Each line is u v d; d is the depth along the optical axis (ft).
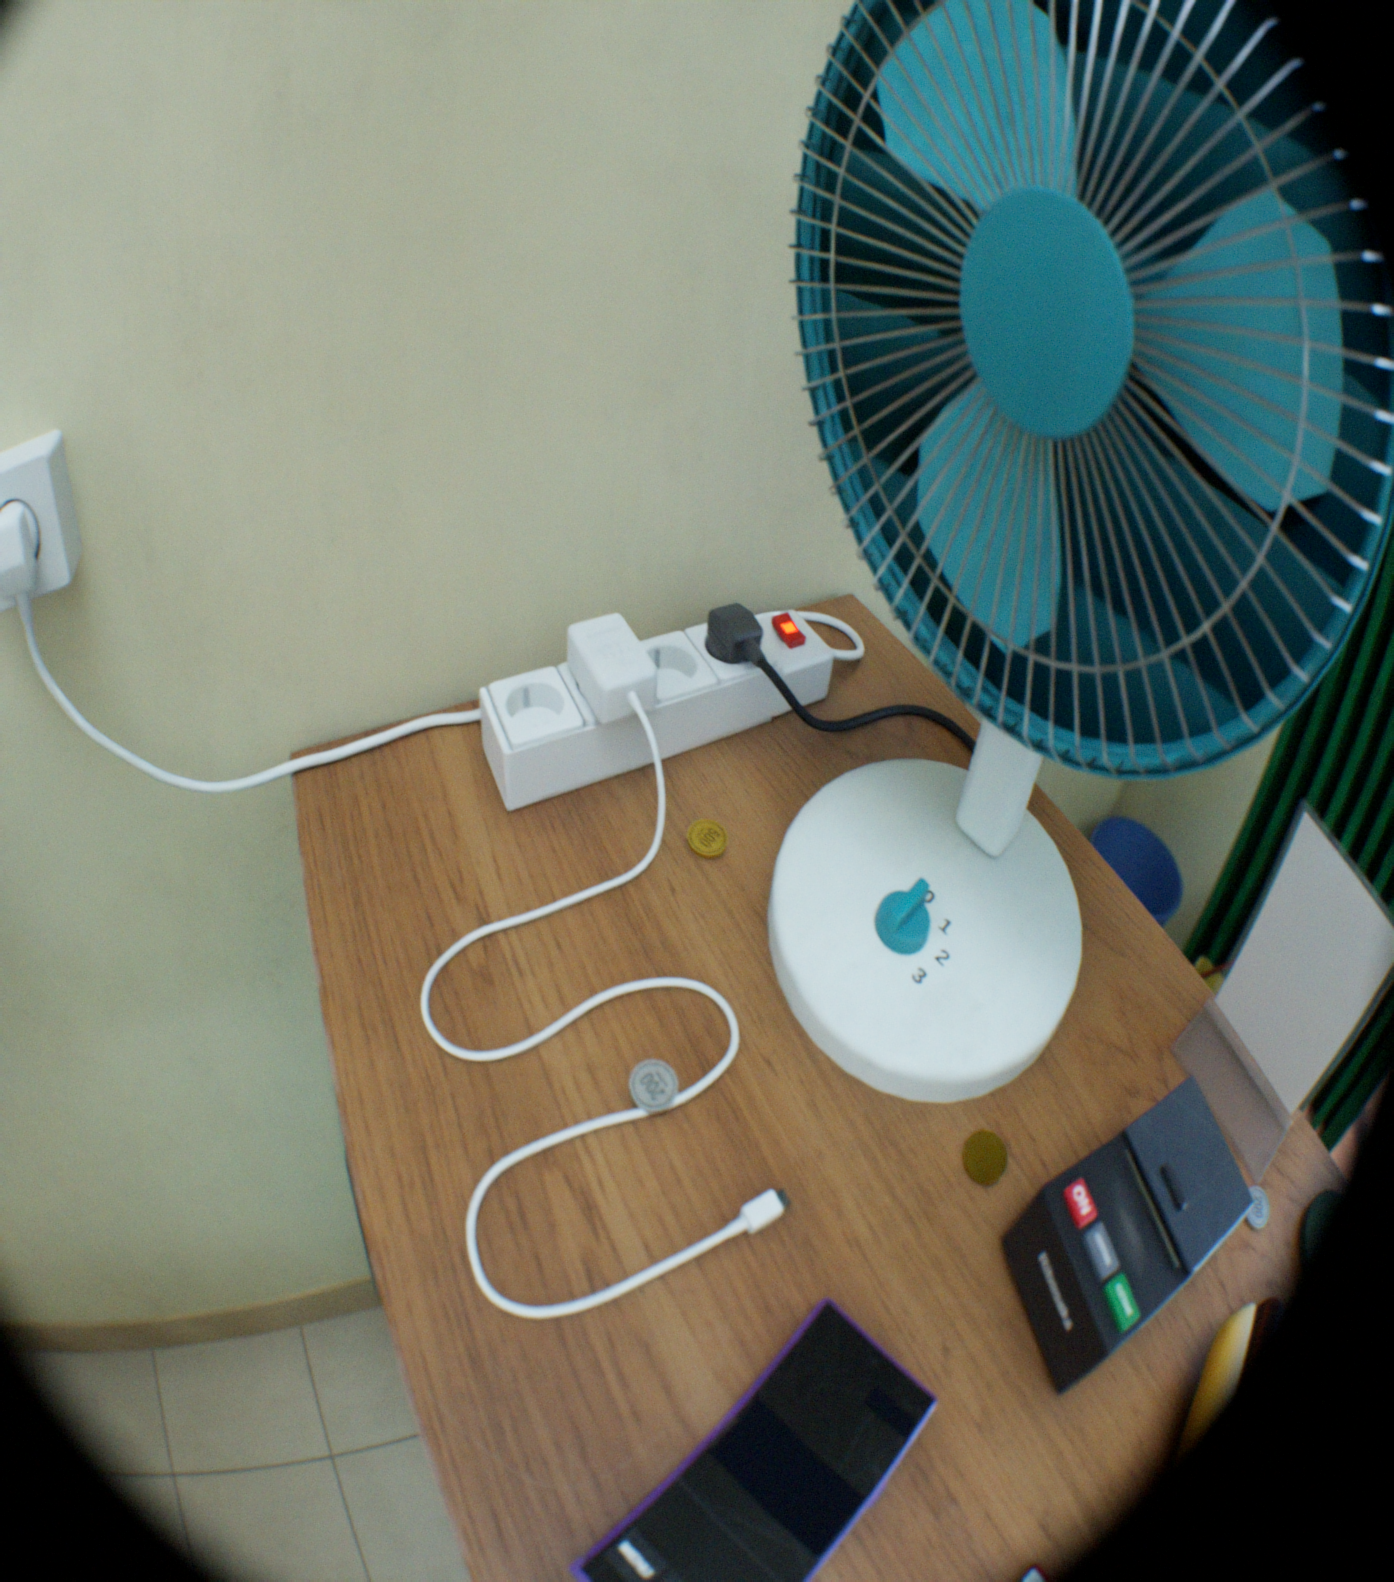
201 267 1.221
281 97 1.154
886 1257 0.968
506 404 1.670
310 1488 2.312
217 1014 1.972
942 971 1.245
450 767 1.725
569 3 1.320
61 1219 1.981
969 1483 0.677
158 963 1.801
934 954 1.273
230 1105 2.146
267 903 1.906
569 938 1.412
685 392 1.864
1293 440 0.673
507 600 1.884
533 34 1.323
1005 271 0.862
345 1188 2.602
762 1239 1.004
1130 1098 1.109
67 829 1.513
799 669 1.874
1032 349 0.863
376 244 1.383
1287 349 0.637
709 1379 0.845
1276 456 0.706
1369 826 2.913
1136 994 1.281
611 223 1.591
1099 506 0.995
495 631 1.904
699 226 1.684
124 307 1.165
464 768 1.726
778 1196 1.047
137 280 1.158
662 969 1.372
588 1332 0.893
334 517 1.587
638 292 1.694
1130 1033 1.215
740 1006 1.318
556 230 1.545
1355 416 0.579
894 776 1.616
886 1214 1.022
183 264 1.198
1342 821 3.233
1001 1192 1.023
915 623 1.195
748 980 1.359
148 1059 1.909
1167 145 0.721
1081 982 1.321
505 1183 1.056
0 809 1.383
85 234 1.055
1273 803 3.900
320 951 1.331
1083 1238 0.789
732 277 1.781
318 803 1.609
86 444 1.227
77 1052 1.762
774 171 1.699
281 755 1.755
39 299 1.048
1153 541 0.926
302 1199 2.522
